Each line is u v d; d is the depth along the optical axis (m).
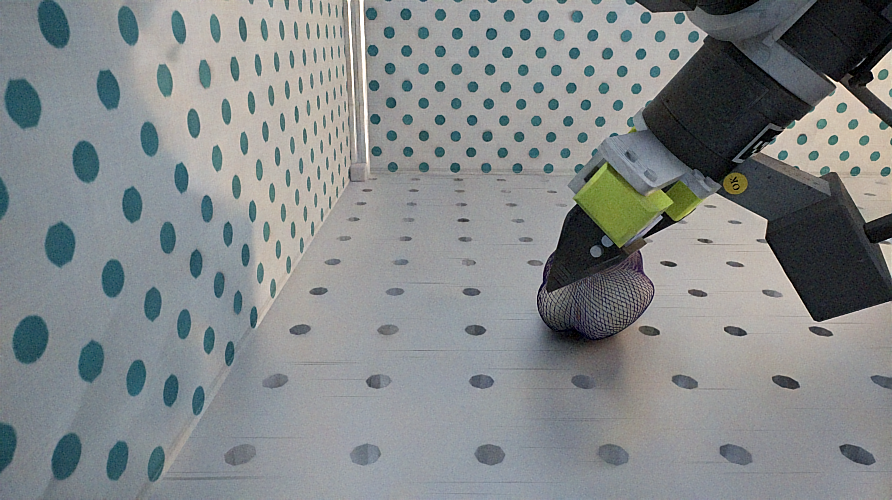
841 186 0.257
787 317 0.341
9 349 0.136
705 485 0.212
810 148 0.673
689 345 0.309
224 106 0.270
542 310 0.312
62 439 0.155
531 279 0.390
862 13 0.208
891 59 0.636
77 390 0.162
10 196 0.136
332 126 0.538
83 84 0.163
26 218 0.141
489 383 0.280
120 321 0.183
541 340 0.312
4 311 0.134
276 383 0.280
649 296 0.290
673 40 0.625
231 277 0.280
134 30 0.190
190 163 0.234
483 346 0.305
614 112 0.654
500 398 0.261
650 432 0.240
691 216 0.532
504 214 0.530
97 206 0.171
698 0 0.199
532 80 0.639
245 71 0.299
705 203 0.574
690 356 0.298
